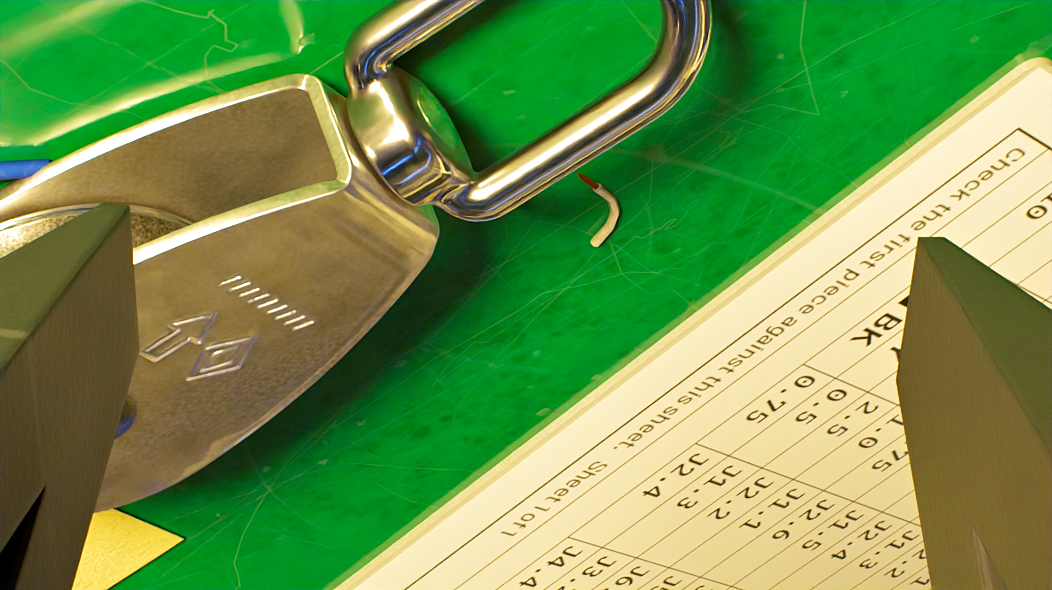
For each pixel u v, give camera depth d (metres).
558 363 0.415
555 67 0.352
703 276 0.407
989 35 0.377
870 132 0.389
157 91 0.330
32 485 0.125
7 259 0.130
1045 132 0.401
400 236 0.335
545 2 0.339
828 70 0.372
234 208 0.350
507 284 0.392
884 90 0.381
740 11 0.354
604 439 0.437
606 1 0.343
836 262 0.413
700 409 0.439
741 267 0.409
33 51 0.317
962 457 0.128
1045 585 0.114
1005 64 0.385
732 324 0.419
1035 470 0.115
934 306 0.134
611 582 0.483
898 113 0.387
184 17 0.320
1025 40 0.381
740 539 0.485
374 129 0.327
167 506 0.414
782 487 0.472
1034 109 0.394
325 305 0.342
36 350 0.123
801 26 0.361
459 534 0.449
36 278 0.128
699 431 0.445
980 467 0.125
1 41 0.313
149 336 0.335
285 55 0.332
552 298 0.399
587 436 0.434
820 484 0.476
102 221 0.136
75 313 0.129
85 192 0.336
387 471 0.427
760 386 0.439
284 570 0.443
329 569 0.448
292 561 0.442
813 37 0.364
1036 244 0.428
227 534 0.427
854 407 0.455
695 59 0.326
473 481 0.438
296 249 0.329
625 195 0.382
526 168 0.333
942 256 0.135
